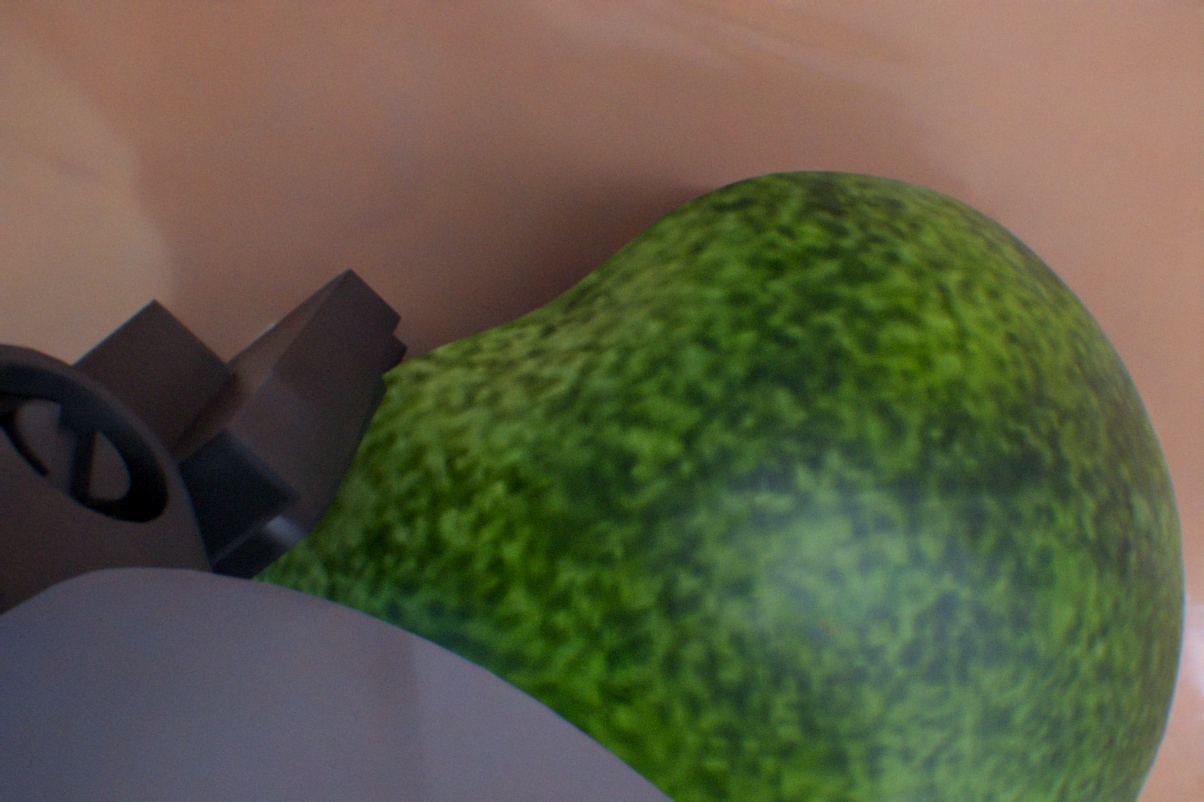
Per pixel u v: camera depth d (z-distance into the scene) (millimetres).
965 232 100
